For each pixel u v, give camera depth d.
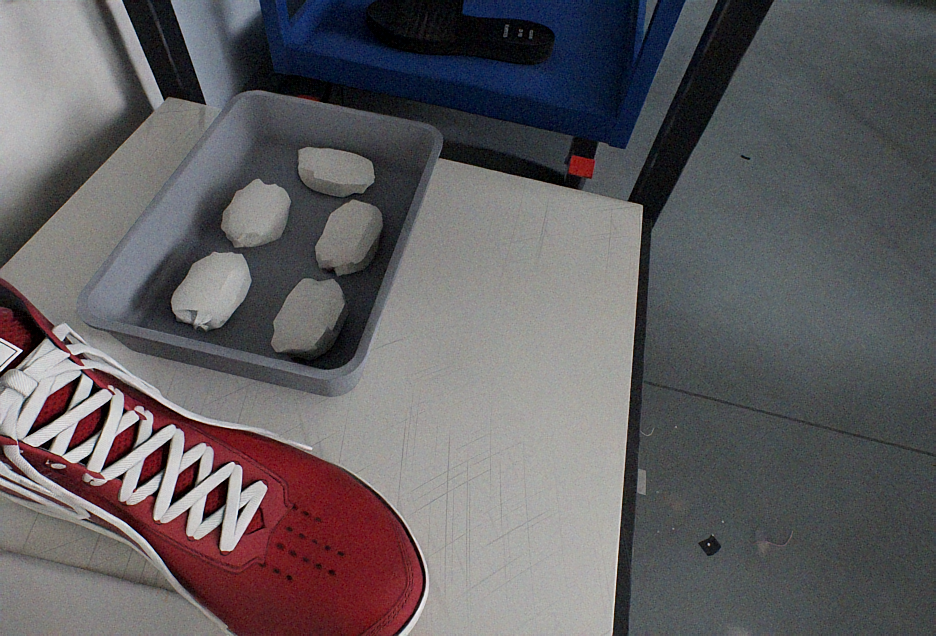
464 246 0.478
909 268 0.814
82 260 0.436
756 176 0.908
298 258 0.451
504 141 0.905
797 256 0.809
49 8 0.469
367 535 0.288
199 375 0.388
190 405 0.375
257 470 0.289
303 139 0.523
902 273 0.807
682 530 0.567
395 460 0.365
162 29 0.506
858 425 0.655
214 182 0.474
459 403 0.393
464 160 0.870
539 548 0.341
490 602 0.321
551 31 0.804
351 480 0.314
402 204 0.496
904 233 0.857
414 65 0.777
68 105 0.508
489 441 0.378
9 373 0.219
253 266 0.442
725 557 0.555
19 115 0.465
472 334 0.427
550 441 0.382
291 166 0.512
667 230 0.818
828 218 0.863
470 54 0.796
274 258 0.449
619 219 0.513
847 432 0.648
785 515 0.585
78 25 0.499
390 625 0.271
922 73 1.142
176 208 0.431
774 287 0.771
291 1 0.897
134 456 0.254
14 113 0.460
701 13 1.220
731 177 0.901
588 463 0.375
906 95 1.089
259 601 0.266
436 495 0.354
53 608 0.301
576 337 0.433
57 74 0.490
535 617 0.318
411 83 0.724
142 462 0.257
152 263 0.414
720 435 0.633
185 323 0.407
